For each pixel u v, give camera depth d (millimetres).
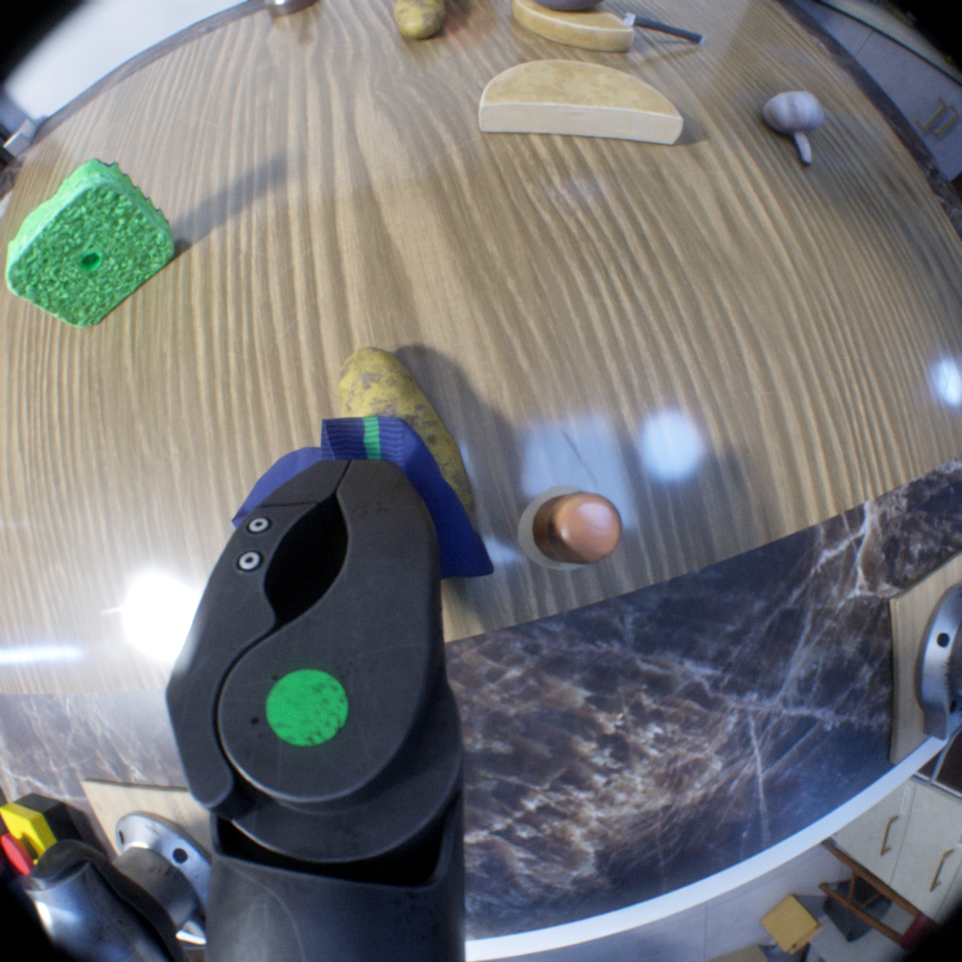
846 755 232
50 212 153
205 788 70
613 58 281
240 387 250
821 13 392
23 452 245
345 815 81
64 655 232
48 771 222
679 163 268
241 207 263
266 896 61
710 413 250
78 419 248
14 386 251
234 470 245
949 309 264
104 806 213
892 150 283
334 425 196
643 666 240
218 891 63
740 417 250
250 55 284
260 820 77
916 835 566
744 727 236
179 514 243
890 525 248
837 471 248
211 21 301
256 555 119
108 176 165
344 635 103
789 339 256
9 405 249
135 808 215
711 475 247
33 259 164
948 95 450
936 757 636
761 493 246
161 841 198
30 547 239
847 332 257
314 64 279
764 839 226
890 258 266
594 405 250
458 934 73
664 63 282
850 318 259
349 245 259
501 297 256
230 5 301
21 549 238
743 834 227
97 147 276
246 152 268
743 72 285
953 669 201
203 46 290
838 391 253
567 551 153
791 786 231
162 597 238
